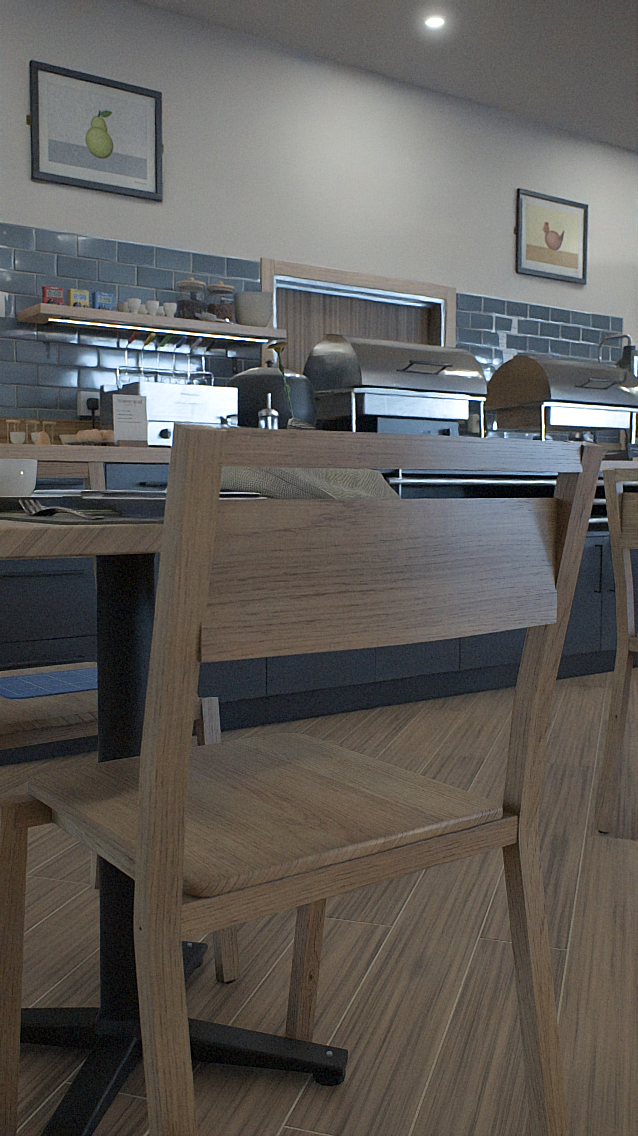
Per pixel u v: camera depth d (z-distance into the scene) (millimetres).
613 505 2275
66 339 3588
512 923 1074
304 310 4233
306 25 3851
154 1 3665
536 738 1054
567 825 2378
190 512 740
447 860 1005
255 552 792
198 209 3856
